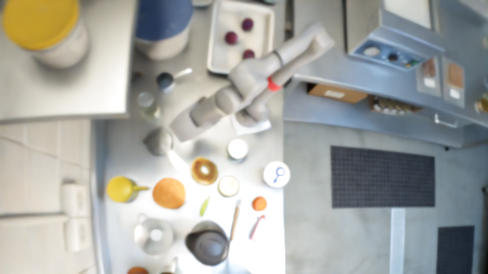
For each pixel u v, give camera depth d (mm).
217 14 866
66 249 577
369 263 2335
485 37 1400
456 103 1393
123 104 357
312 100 1742
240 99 582
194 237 715
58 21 237
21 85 286
